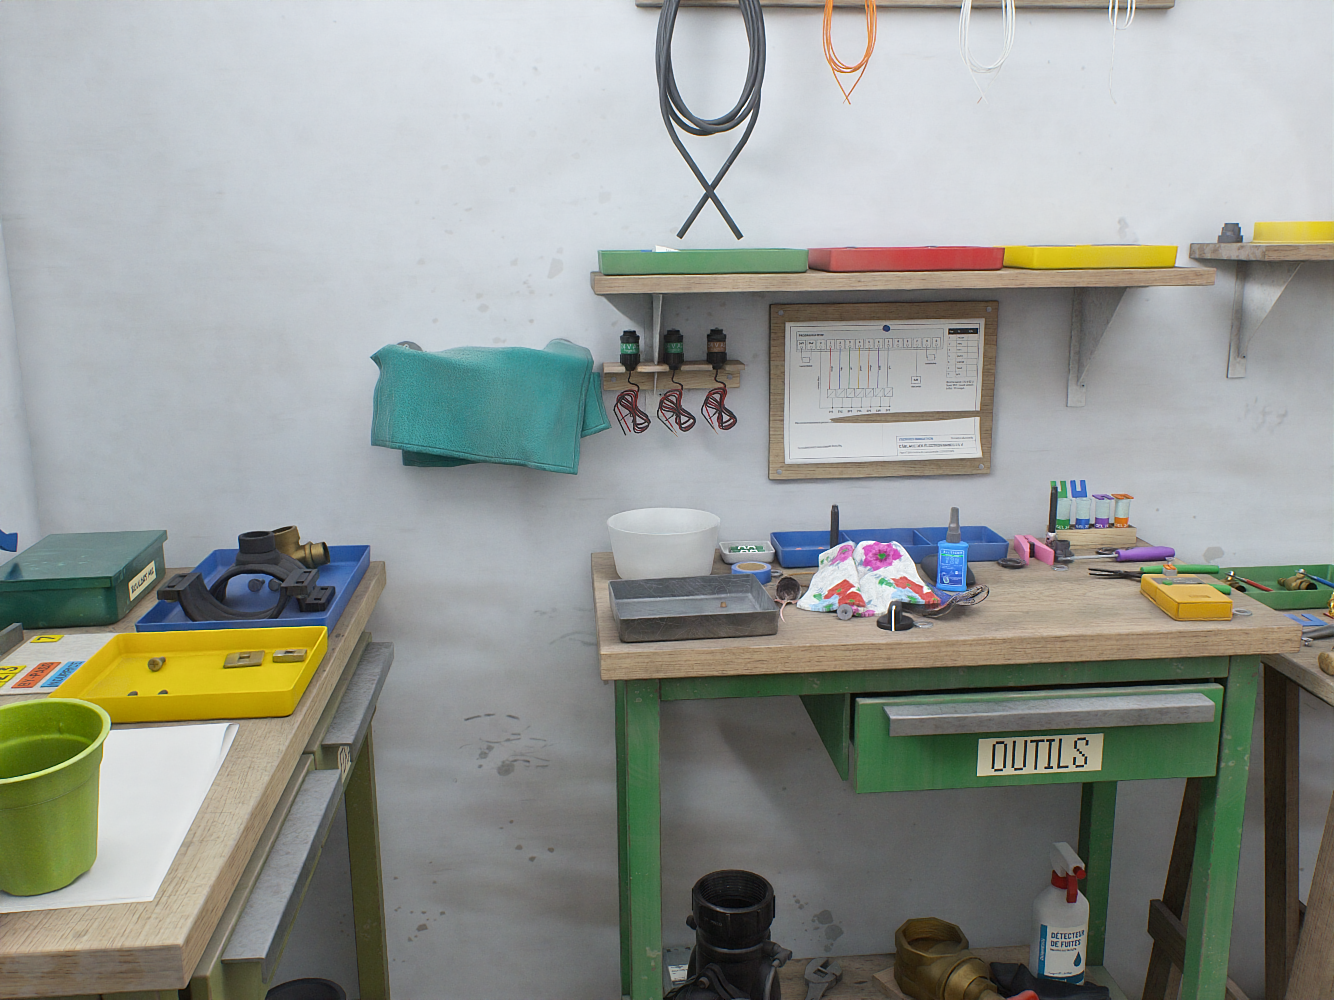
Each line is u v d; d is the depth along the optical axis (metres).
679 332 1.722
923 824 1.976
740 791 1.935
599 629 1.456
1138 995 2.084
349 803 1.776
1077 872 1.771
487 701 1.865
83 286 1.681
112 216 1.664
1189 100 1.754
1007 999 1.681
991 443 1.833
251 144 1.659
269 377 1.730
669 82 1.625
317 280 1.706
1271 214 1.802
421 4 1.638
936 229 1.764
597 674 1.871
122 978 0.822
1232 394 1.859
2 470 1.635
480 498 1.794
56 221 1.659
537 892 1.944
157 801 1.017
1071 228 1.781
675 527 1.750
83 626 1.481
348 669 1.559
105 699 1.178
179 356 1.713
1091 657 1.433
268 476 1.761
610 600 1.524
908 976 1.819
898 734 1.409
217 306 1.702
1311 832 2.042
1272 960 2.007
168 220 1.671
